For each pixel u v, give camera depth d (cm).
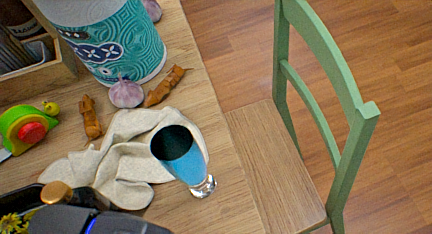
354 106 62.9
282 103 110.2
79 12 61.4
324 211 94.0
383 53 173.9
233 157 69.2
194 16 191.2
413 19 182.4
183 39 83.4
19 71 73.8
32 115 69.1
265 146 103.4
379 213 139.1
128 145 67.7
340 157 81.9
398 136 153.5
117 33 67.2
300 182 97.9
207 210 64.7
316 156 151.2
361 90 165.0
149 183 67.7
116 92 72.3
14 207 64.9
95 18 63.2
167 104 75.5
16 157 71.6
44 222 45.7
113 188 67.4
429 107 159.1
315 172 148.0
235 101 165.9
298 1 74.7
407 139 152.6
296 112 161.5
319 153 151.8
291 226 92.7
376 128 155.8
